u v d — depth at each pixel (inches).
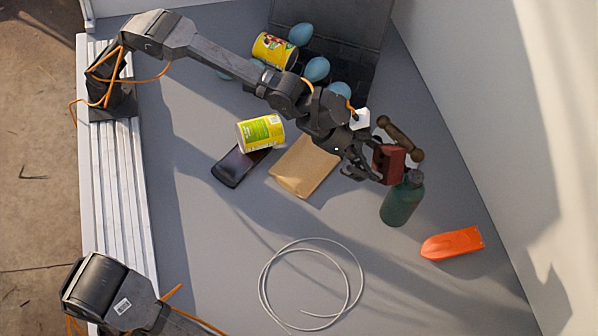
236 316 40.83
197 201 48.61
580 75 33.39
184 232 46.39
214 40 62.94
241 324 40.32
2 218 77.64
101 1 63.82
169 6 66.39
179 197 48.91
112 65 48.27
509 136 42.64
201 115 55.55
